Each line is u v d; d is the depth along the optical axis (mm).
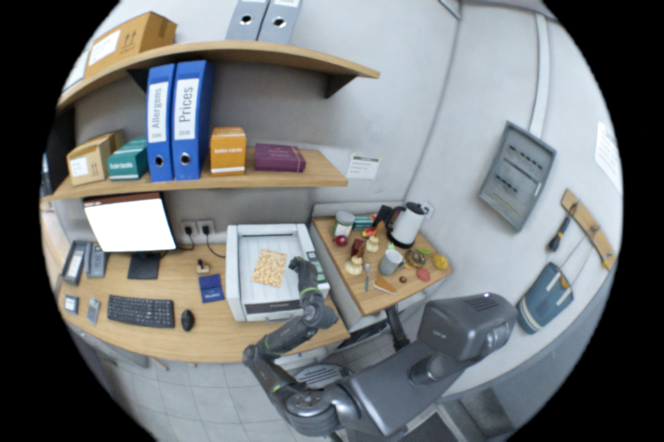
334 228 968
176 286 618
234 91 577
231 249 668
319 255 995
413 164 1178
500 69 524
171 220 730
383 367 268
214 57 379
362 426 186
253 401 682
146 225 529
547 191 437
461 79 781
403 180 1225
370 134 930
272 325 653
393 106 879
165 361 617
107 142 271
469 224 873
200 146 442
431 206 1111
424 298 1103
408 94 864
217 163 461
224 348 496
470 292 821
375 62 705
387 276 820
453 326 168
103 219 367
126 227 467
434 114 1006
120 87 276
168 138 343
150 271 589
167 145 351
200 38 377
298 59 423
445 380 228
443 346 167
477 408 484
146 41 164
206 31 369
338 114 807
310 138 825
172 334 432
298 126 771
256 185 528
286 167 588
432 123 1042
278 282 650
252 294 579
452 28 645
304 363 1003
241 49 306
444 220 1031
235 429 420
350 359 1148
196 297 625
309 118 769
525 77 400
